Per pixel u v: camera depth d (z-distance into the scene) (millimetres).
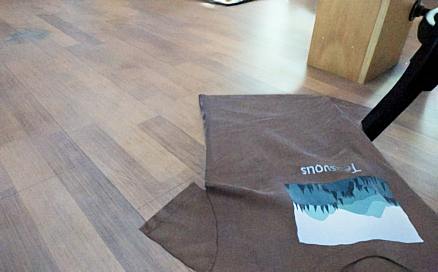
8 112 737
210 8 1561
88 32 1230
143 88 845
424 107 776
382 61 897
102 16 1420
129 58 1017
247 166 585
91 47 1095
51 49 1075
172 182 551
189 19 1396
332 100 793
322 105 755
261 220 482
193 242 449
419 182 558
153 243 449
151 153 617
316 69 960
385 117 601
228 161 596
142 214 492
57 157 604
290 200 498
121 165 587
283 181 552
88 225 474
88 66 960
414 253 434
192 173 571
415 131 689
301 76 918
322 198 520
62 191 531
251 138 656
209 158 592
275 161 596
